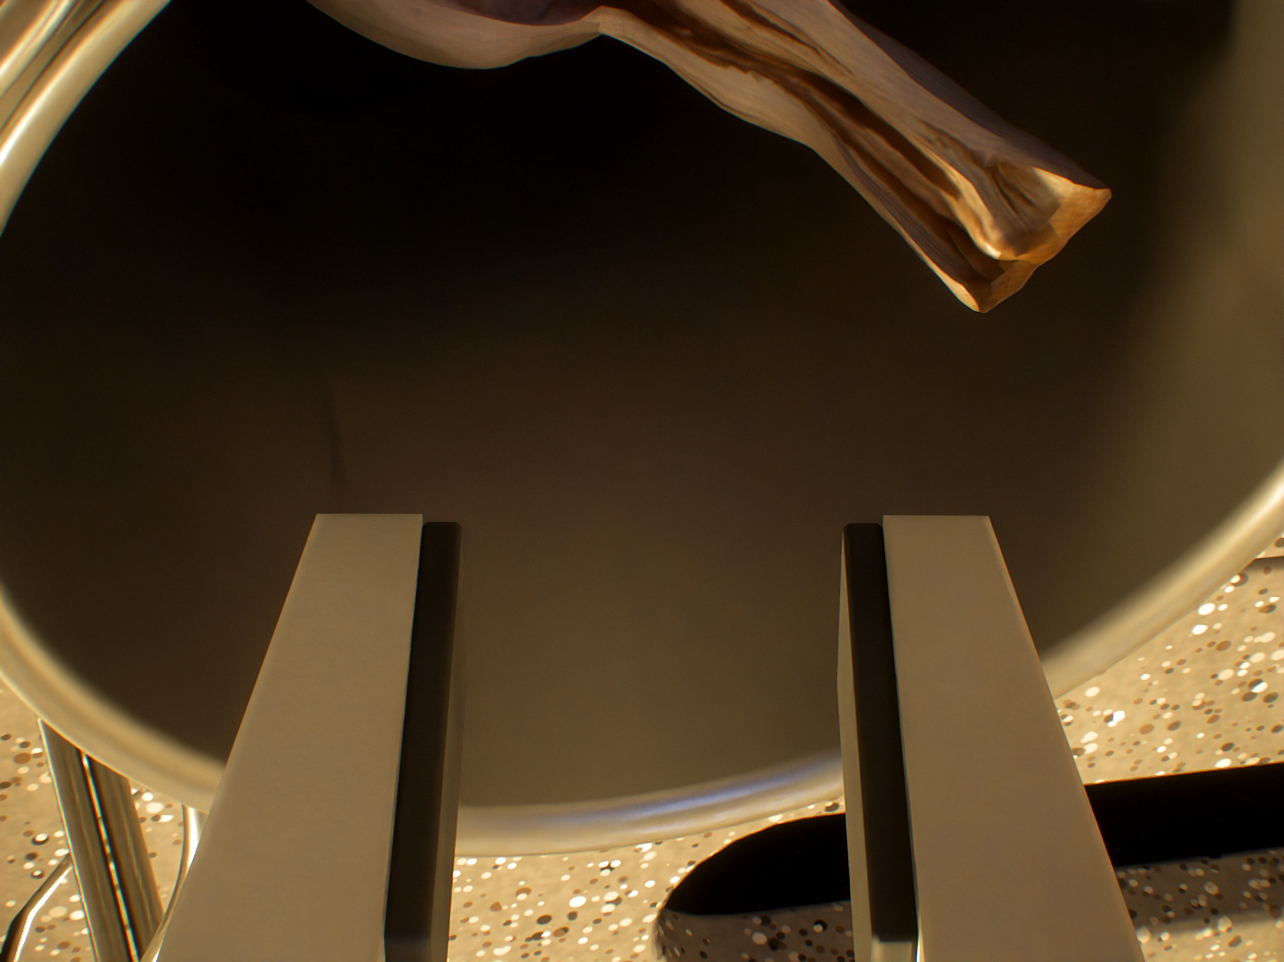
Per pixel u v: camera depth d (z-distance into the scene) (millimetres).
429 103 312
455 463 284
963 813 168
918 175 268
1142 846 800
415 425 286
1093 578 267
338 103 310
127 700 244
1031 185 265
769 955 468
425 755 173
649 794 266
